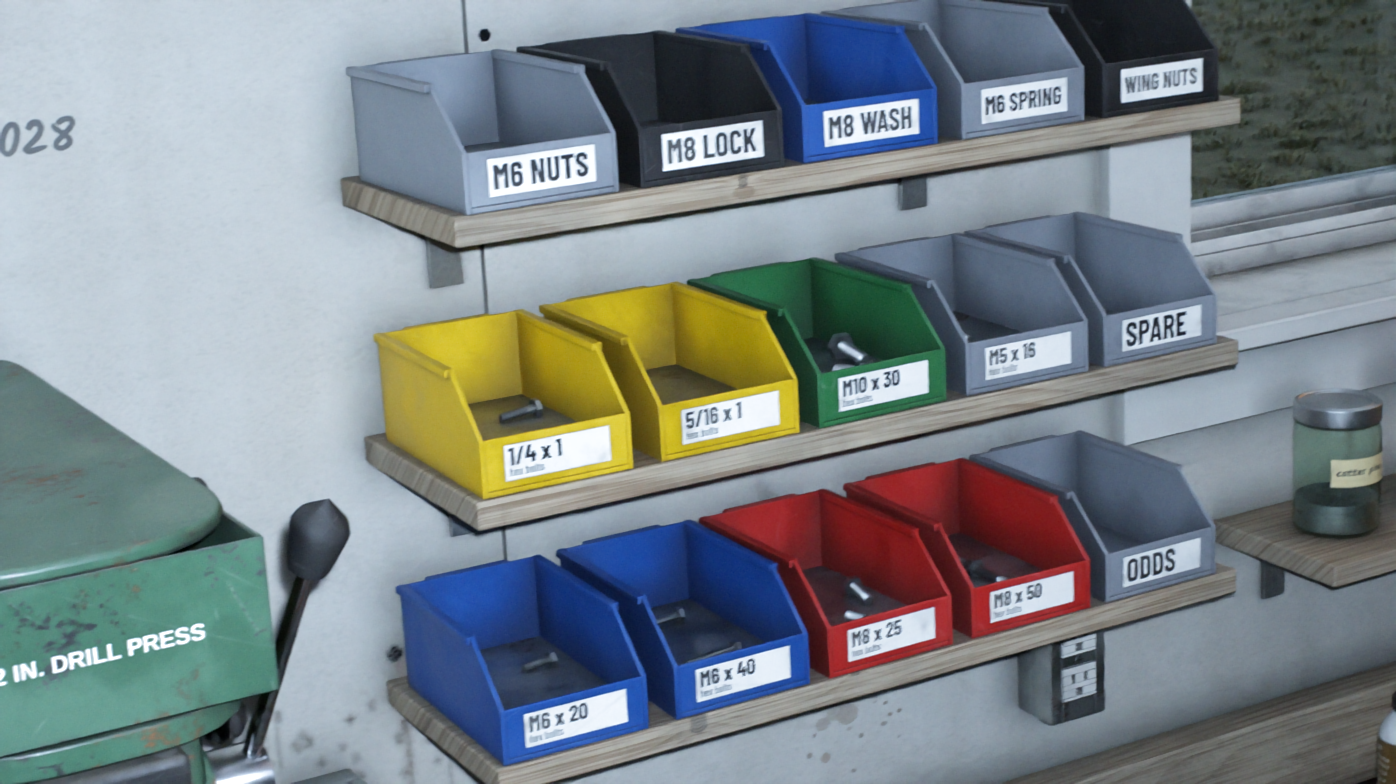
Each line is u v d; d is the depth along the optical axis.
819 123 1.547
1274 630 2.114
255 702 1.639
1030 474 1.906
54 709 1.084
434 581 1.660
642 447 1.562
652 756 1.812
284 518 1.621
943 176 1.835
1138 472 1.860
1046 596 1.725
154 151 1.525
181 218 1.542
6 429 1.292
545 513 1.502
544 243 1.676
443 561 1.689
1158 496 1.844
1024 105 1.625
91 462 1.222
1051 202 1.892
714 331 1.662
